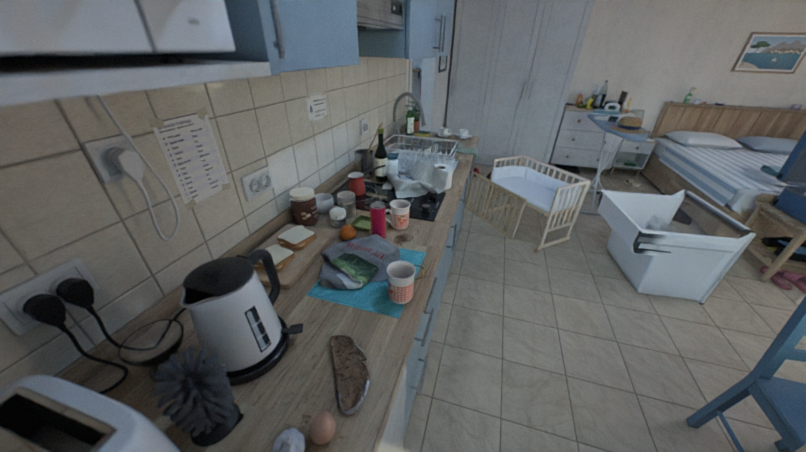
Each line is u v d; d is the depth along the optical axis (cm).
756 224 261.4
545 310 201.7
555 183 267.4
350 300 81.5
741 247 184.5
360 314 77.5
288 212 115.2
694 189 311.3
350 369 62.8
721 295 218.1
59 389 40.2
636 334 186.2
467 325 189.3
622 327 190.7
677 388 156.8
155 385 43.8
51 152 51.4
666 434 137.7
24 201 49.3
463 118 422.6
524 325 190.3
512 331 186.1
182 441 52.0
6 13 21.2
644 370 165.2
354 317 76.6
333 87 133.7
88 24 25.4
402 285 76.3
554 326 190.2
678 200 236.7
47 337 55.0
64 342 57.5
